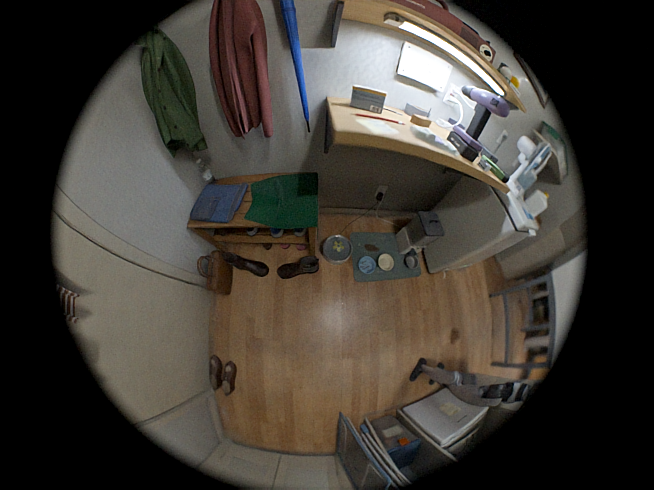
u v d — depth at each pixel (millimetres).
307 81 373
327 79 365
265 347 722
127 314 191
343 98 428
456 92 256
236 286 901
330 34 189
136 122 166
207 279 722
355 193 999
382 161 736
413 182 857
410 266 1003
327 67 318
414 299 887
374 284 948
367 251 1061
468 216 584
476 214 523
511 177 310
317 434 377
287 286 927
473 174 280
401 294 909
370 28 145
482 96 113
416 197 995
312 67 318
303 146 668
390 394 544
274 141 629
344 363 691
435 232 735
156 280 398
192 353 489
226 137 561
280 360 687
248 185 748
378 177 851
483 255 607
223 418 352
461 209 637
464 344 646
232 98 302
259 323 797
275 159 733
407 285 940
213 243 835
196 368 461
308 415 478
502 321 641
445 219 787
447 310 822
